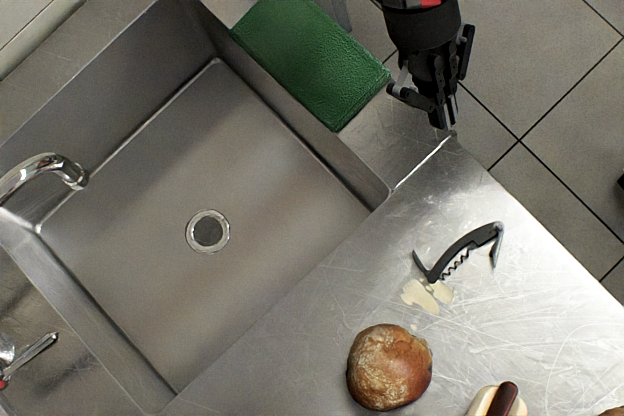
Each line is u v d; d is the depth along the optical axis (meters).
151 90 1.734
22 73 1.568
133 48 1.605
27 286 1.503
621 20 2.300
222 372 1.430
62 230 1.785
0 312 1.503
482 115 2.317
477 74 2.336
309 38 1.477
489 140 2.304
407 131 1.448
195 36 1.704
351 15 2.415
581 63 2.299
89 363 1.465
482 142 2.306
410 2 1.108
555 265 1.377
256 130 1.758
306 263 1.701
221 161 1.759
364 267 1.423
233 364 1.429
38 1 1.519
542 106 2.297
